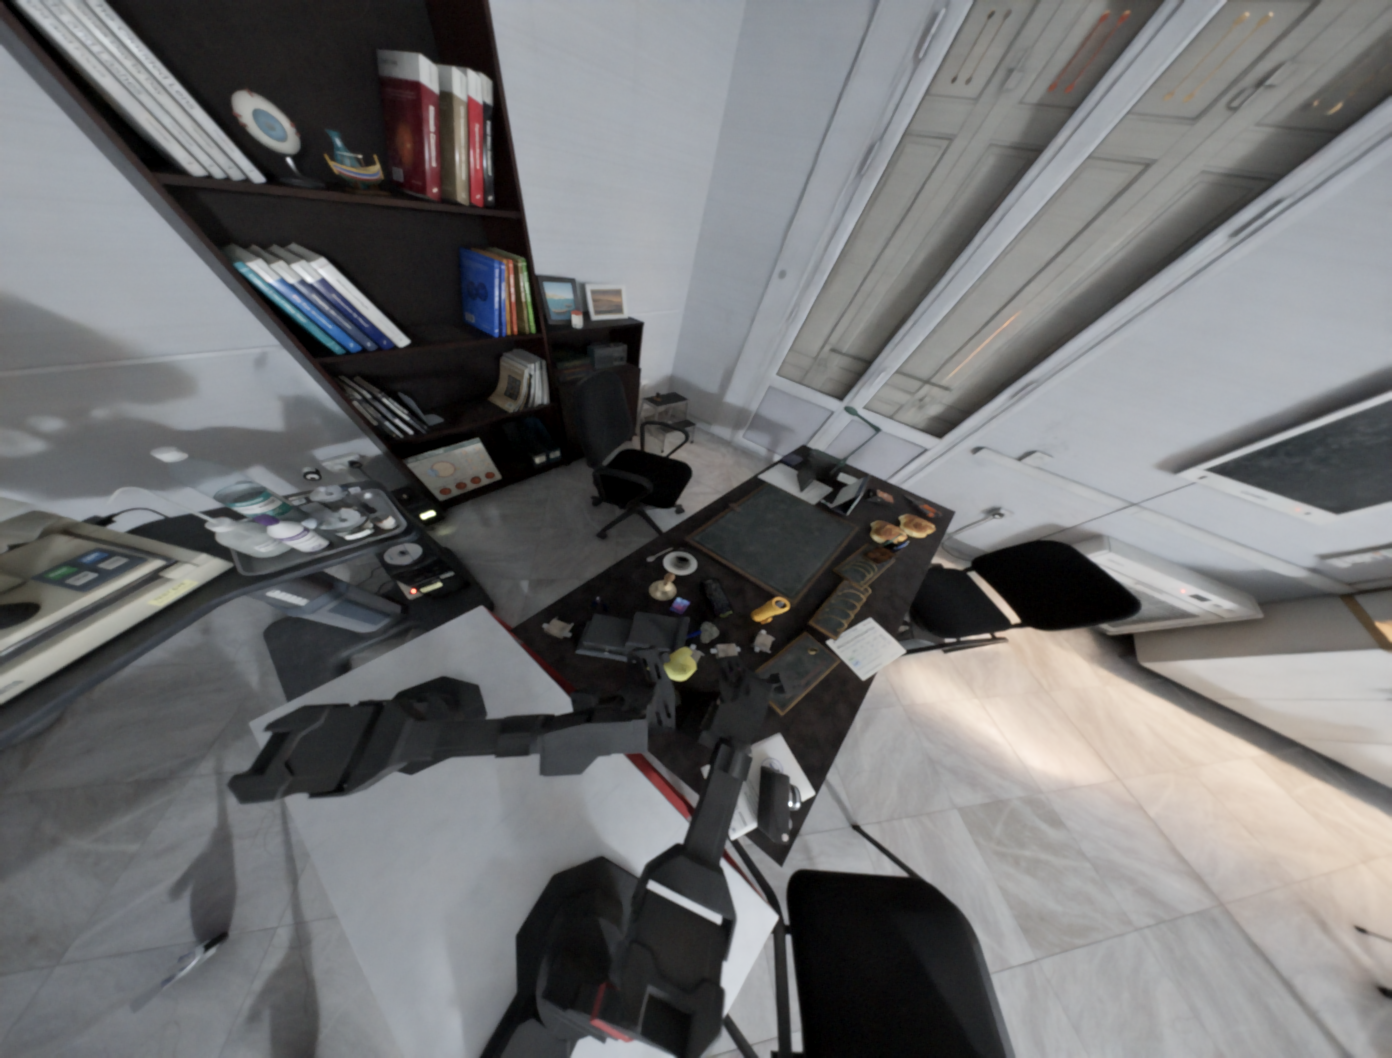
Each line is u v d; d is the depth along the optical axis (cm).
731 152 161.5
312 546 78.7
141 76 60.1
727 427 282.2
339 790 30.3
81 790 96.9
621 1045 44.4
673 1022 26.2
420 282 124.2
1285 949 113.0
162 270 88.8
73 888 85.3
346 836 53.6
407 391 149.2
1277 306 109.4
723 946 30.0
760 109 146.2
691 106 143.2
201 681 118.8
